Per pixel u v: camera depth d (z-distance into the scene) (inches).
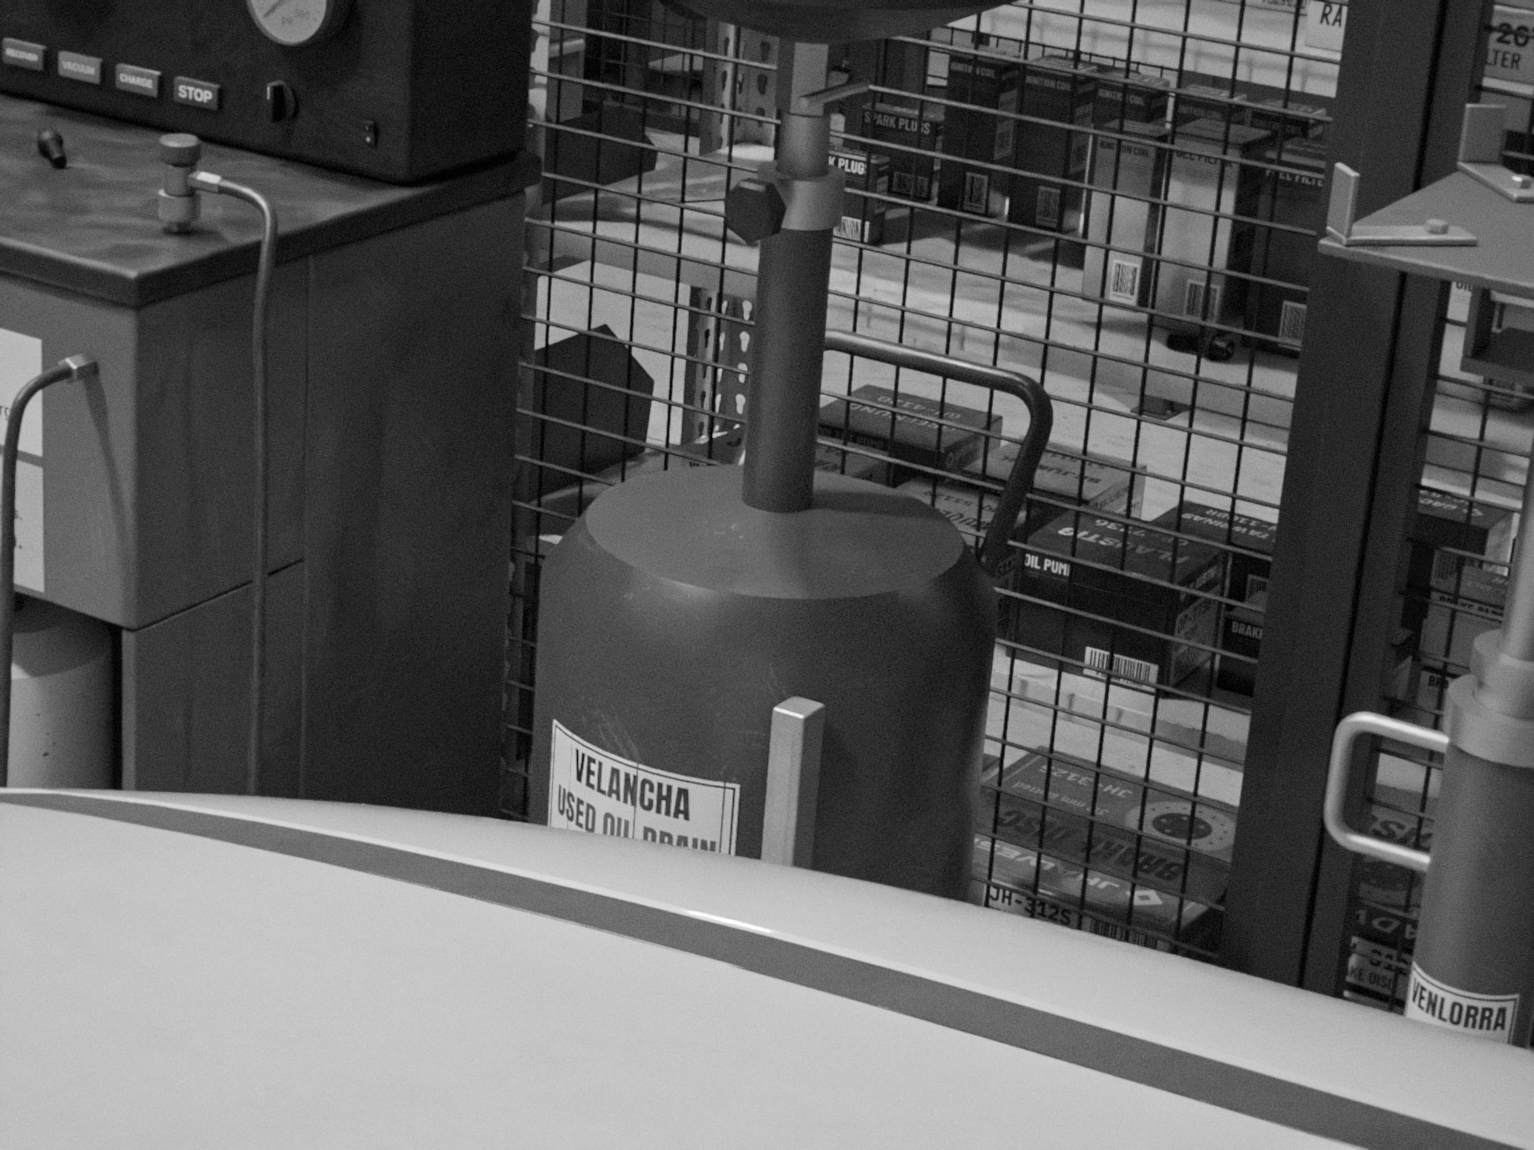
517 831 24.93
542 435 128.88
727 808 102.26
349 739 115.93
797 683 100.71
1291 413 114.23
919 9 94.04
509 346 118.61
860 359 220.00
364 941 21.92
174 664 106.11
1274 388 114.84
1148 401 212.43
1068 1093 19.71
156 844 24.01
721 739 101.48
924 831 105.02
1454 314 114.40
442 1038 20.35
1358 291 107.71
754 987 21.19
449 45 110.82
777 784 100.64
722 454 130.88
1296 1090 19.84
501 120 114.61
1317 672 112.41
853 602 101.57
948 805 105.75
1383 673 111.67
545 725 106.65
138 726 105.28
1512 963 94.34
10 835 24.28
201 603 106.71
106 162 111.46
